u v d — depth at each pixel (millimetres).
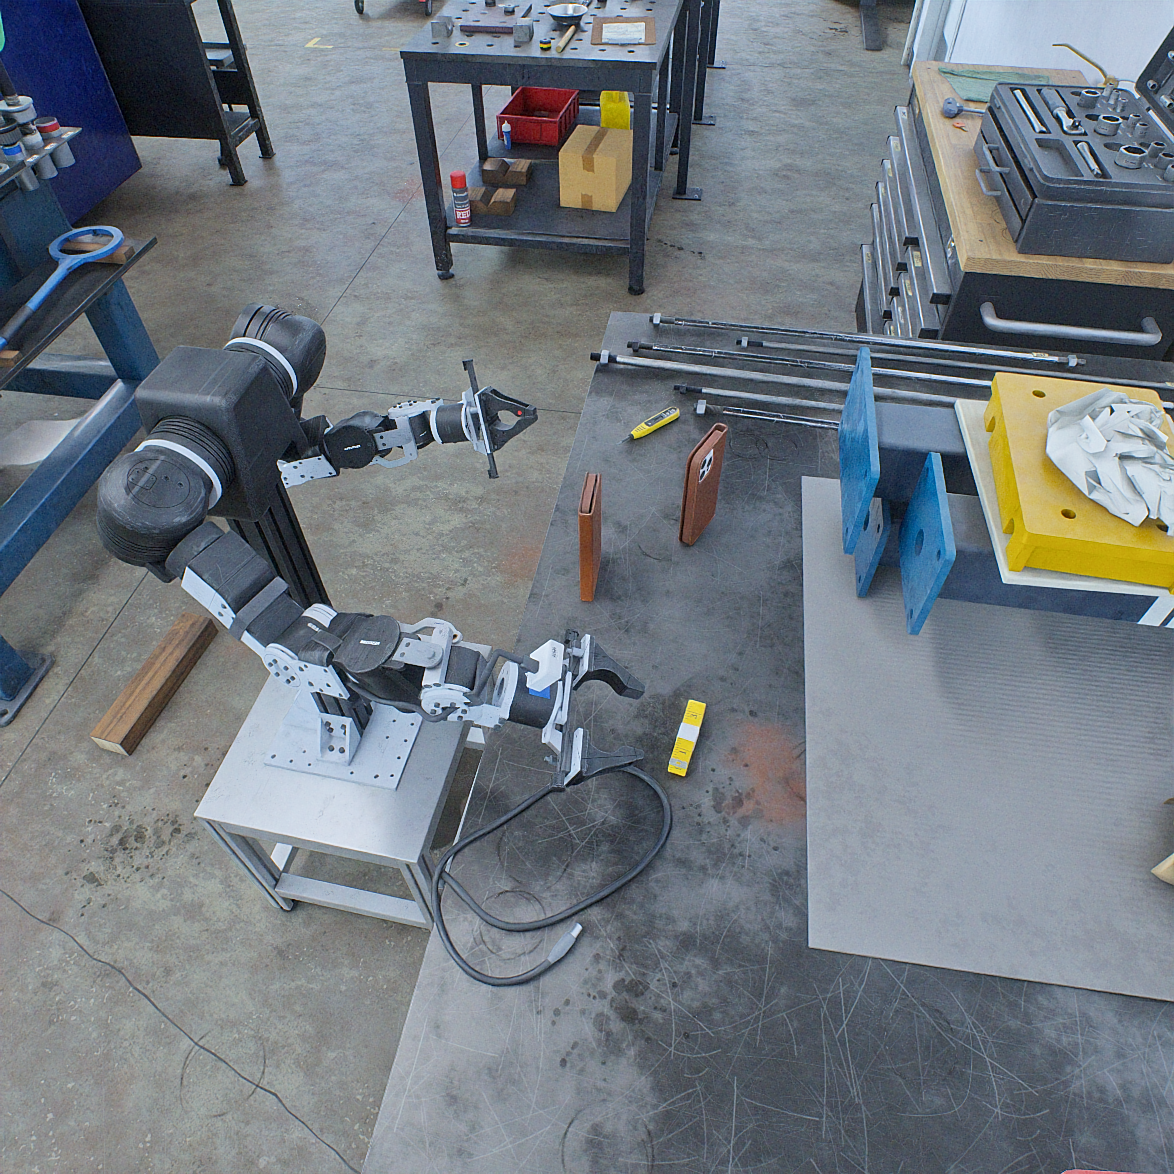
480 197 3369
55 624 2261
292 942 1700
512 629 2232
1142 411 838
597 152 3265
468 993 805
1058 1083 746
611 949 831
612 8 3102
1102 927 833
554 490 2591
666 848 900
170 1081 1533
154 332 3221
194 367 918
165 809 1897
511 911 857
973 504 915
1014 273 1618
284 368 1007
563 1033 781
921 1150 715
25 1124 1487
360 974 1657
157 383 900
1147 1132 719
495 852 899
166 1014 1610
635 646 1080
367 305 3327
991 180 1777
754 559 1179
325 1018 1604
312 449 1186
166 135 3956
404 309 3303
